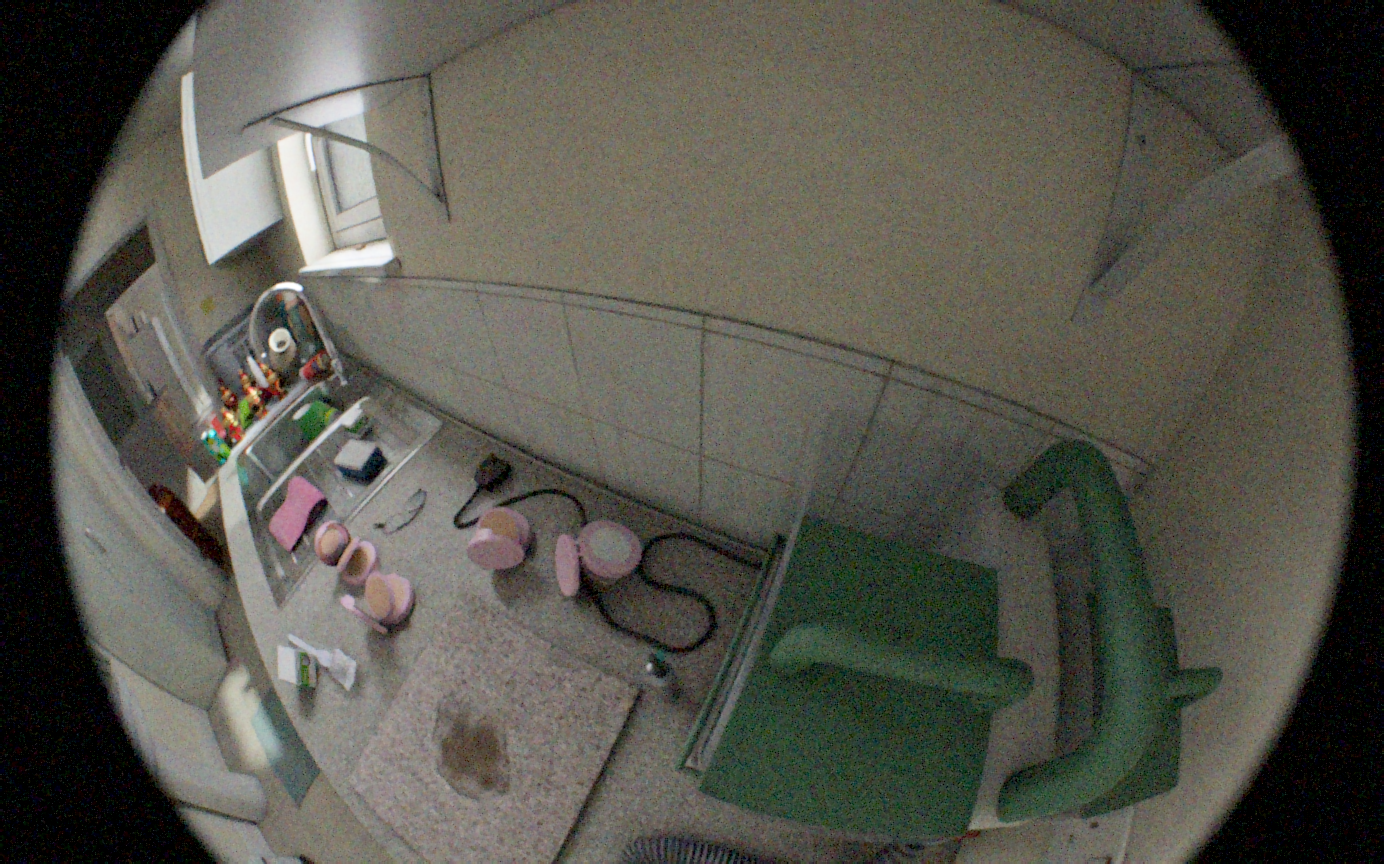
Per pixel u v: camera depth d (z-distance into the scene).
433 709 0.268
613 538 0.420
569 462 0.537
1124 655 0.051
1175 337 0.116
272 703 0.537
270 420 0.619
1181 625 0.084
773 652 0.108
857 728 0.092
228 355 0.606
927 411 0.258
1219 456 0.088
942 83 0.122
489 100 0.219
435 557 0.425
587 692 0.318
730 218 0.236
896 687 0.101
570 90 0.201
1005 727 0.088
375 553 0.400
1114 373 0.164
